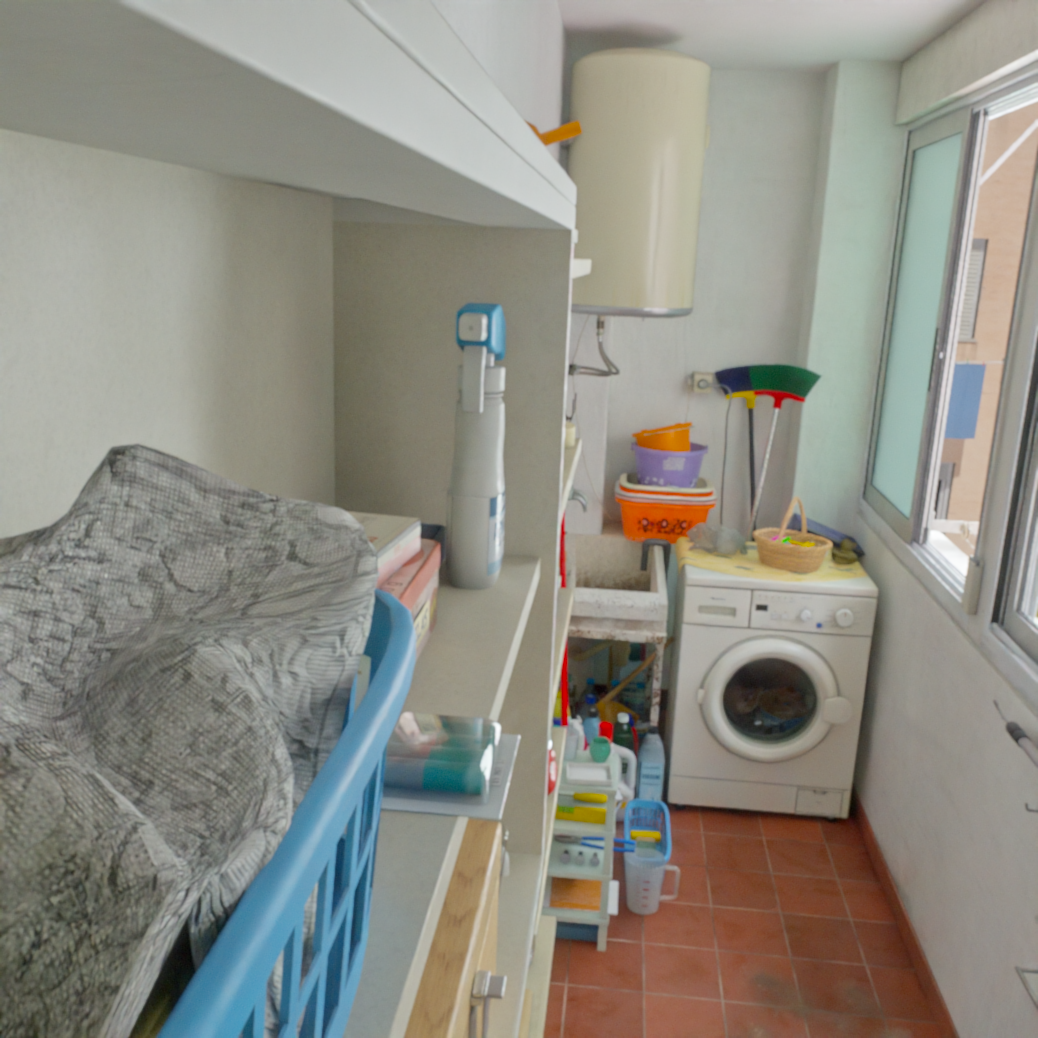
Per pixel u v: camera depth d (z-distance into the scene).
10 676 0.211
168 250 0.535
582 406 3.887
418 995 0.568
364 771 0.272
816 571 3.379
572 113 3.203
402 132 0.209
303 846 0.225
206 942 0.201
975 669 2.482
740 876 3.154
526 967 0.798
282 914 0.208
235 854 0.198
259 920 0.200
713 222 3.857
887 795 3.172
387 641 0.377
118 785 0.214
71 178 0.439
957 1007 2.460
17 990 0.166
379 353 0.844
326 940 0.283
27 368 0.416
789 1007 2.604
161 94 0.153
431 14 0.229
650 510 3.860
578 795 2.831
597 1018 2.541
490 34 1.668
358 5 0.173
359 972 0.351
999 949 2.230
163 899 0.168
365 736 0.278
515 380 0.837
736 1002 2.615
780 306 3.907
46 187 0.421
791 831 3.416
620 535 3.999
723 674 3.317
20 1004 0.166
